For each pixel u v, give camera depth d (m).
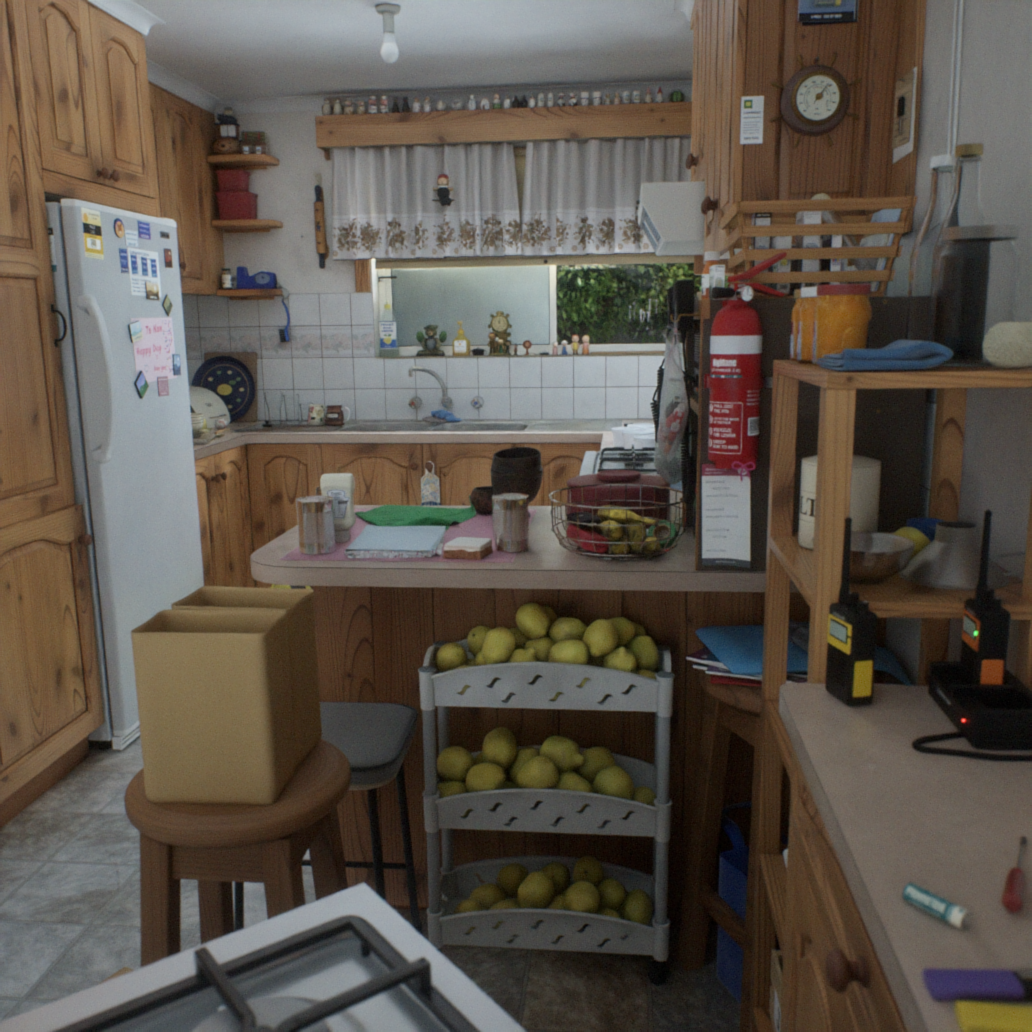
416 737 2.221
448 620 2.159
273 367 4.908
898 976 0.691
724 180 2.194
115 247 3.076
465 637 2.162
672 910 2.237
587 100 4.378
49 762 2.840
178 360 3.508
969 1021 0.617
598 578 1.863
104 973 2.098
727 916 1.937
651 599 2.101
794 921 1.206
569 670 1.896
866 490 1.448
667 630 2.111
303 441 4.323
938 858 0.822
